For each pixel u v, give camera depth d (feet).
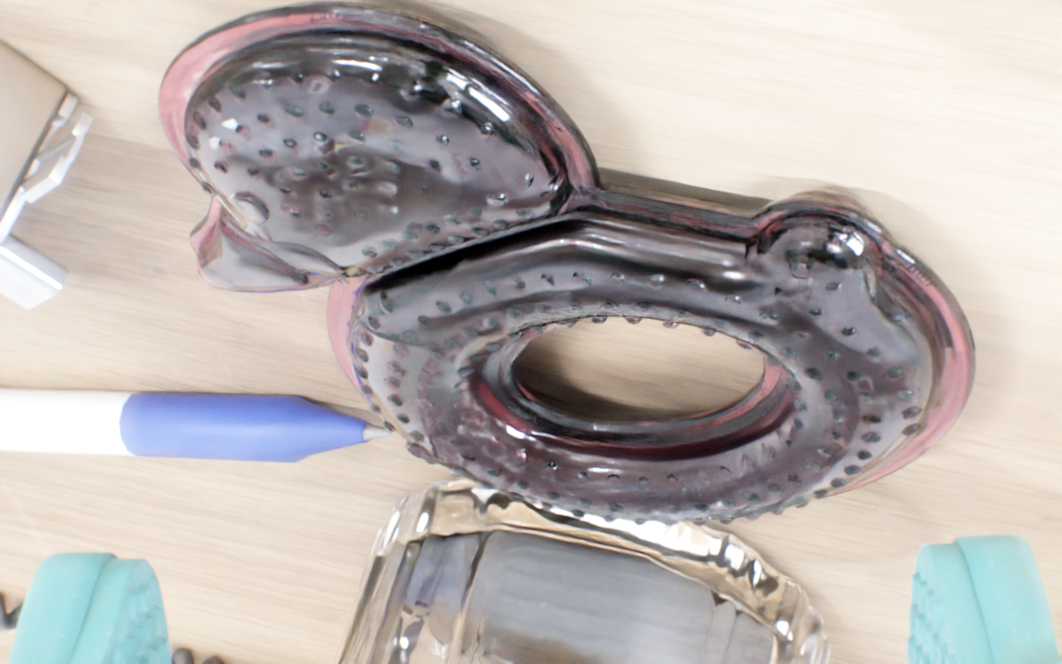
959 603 0.664
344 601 1.327
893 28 0.744
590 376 1.007
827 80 0.777
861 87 0.775
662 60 0.795
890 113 0.783
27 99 0.906
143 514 1.302
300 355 1.072
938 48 0.746
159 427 1.125
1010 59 0.740
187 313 1.069
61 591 0.682
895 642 1.152
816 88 0.783
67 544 1.381
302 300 1.024
